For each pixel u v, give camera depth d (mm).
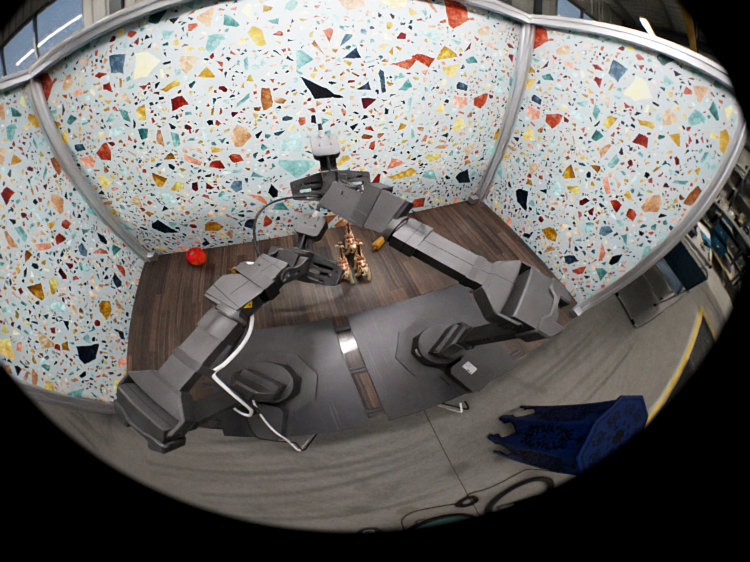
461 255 264
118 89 355
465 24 468
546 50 468
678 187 201
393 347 513
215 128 537
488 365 425
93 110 353
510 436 361
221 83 459
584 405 251
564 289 208
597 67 334
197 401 185
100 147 430
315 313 632
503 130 783
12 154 162
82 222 447
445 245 276
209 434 483
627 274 341
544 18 375
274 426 277
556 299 198
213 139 556
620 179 388
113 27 220
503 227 902
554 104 545
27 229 212
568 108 499
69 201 399
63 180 377
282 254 358
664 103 183
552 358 789
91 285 406
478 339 304
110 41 254
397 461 428
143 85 381
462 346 357
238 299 248
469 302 610
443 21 457
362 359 505
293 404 361
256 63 451
